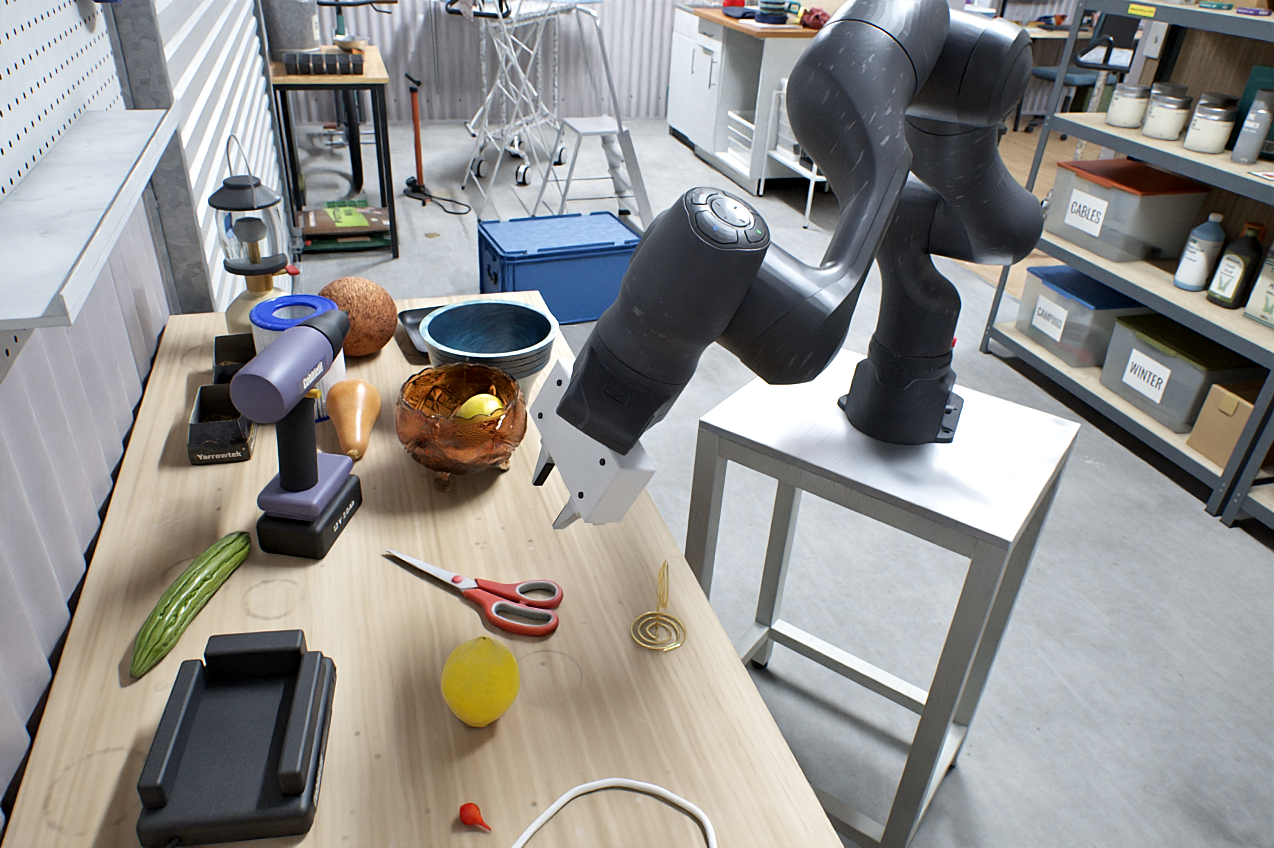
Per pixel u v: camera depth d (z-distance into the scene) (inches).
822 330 27.73
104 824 26.01
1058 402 126.84
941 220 46.33
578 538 38.51
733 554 94.06
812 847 26.44
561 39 253.29
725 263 24.69
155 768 25.17
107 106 43.76
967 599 48.13
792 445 52.16
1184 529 101.75
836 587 90.29
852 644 83.45
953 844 66.08
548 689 31.18
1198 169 101.22
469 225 180.53
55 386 34.93
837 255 29.40
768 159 204.41
